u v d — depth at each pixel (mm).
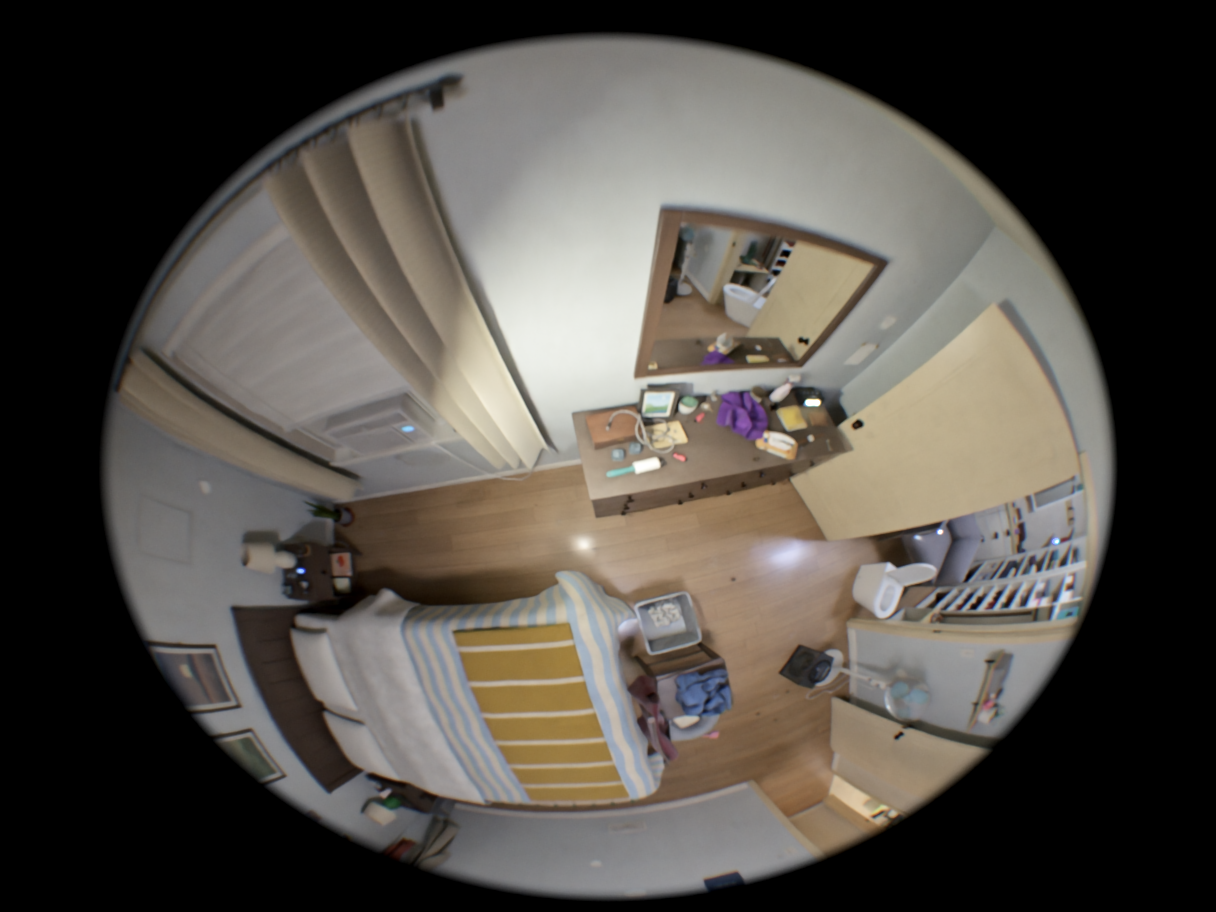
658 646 1703
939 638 784
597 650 1166
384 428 1108
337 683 877
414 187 248
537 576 1872
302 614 1127
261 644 693
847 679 1485
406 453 1449
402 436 1210
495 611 1302
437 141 181
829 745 1170
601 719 1010
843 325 949
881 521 1385
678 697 1189
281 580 1159
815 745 1204
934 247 378
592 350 994
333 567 1652
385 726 849
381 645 1061
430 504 2029
